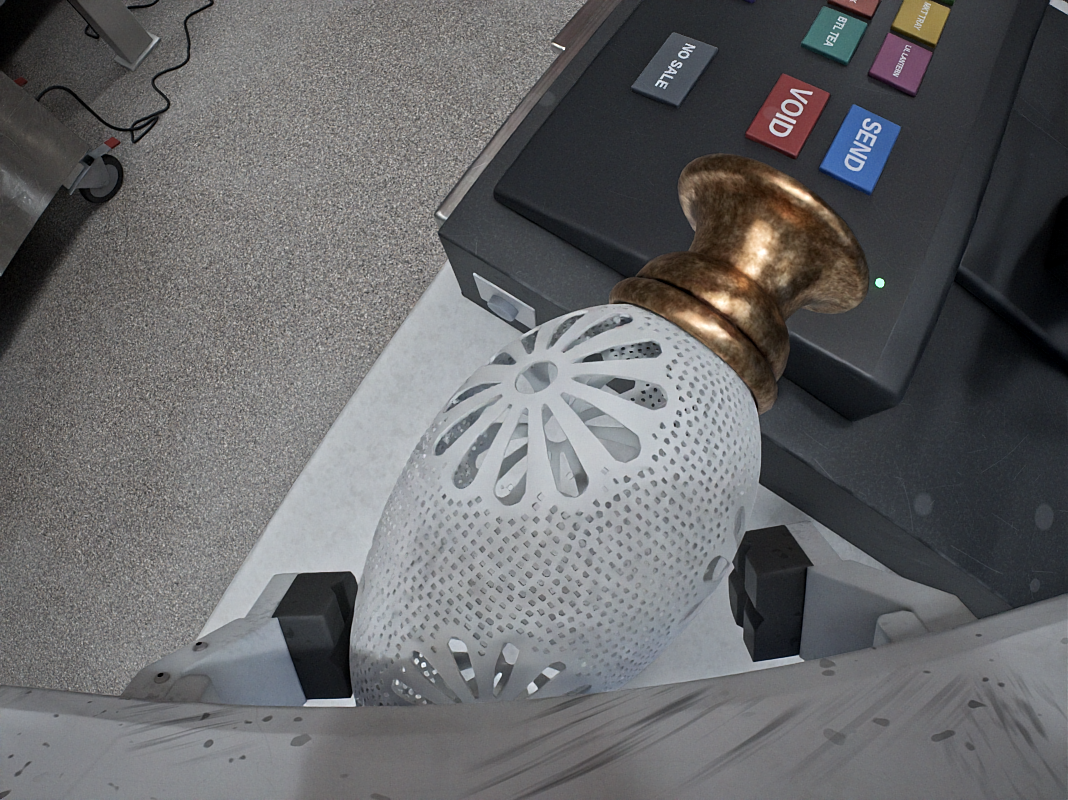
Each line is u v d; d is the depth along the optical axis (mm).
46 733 59
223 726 62
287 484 1282
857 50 304
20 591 1251
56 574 1257
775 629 99
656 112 315
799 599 97
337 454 418
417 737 60
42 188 1169
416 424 420
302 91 1452
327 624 100
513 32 1462
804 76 305
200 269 1375
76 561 1262
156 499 1284
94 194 1359
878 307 264
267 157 1421
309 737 60
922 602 79
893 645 63
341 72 1457
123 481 1293
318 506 412
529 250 328
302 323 1343
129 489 1289
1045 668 52
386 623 91
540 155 321
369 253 1366
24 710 63
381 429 420
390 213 1382
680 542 85
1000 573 287
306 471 417
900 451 302
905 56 294
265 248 1378
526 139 340
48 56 1531
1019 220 309
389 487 413
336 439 420
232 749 58
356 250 1368
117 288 1376
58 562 1262
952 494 297
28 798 50
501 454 87
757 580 96
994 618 62
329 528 410
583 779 53
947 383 307
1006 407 304
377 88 1444
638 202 302
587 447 84
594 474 83
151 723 62
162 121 1457
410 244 1367
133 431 1312
